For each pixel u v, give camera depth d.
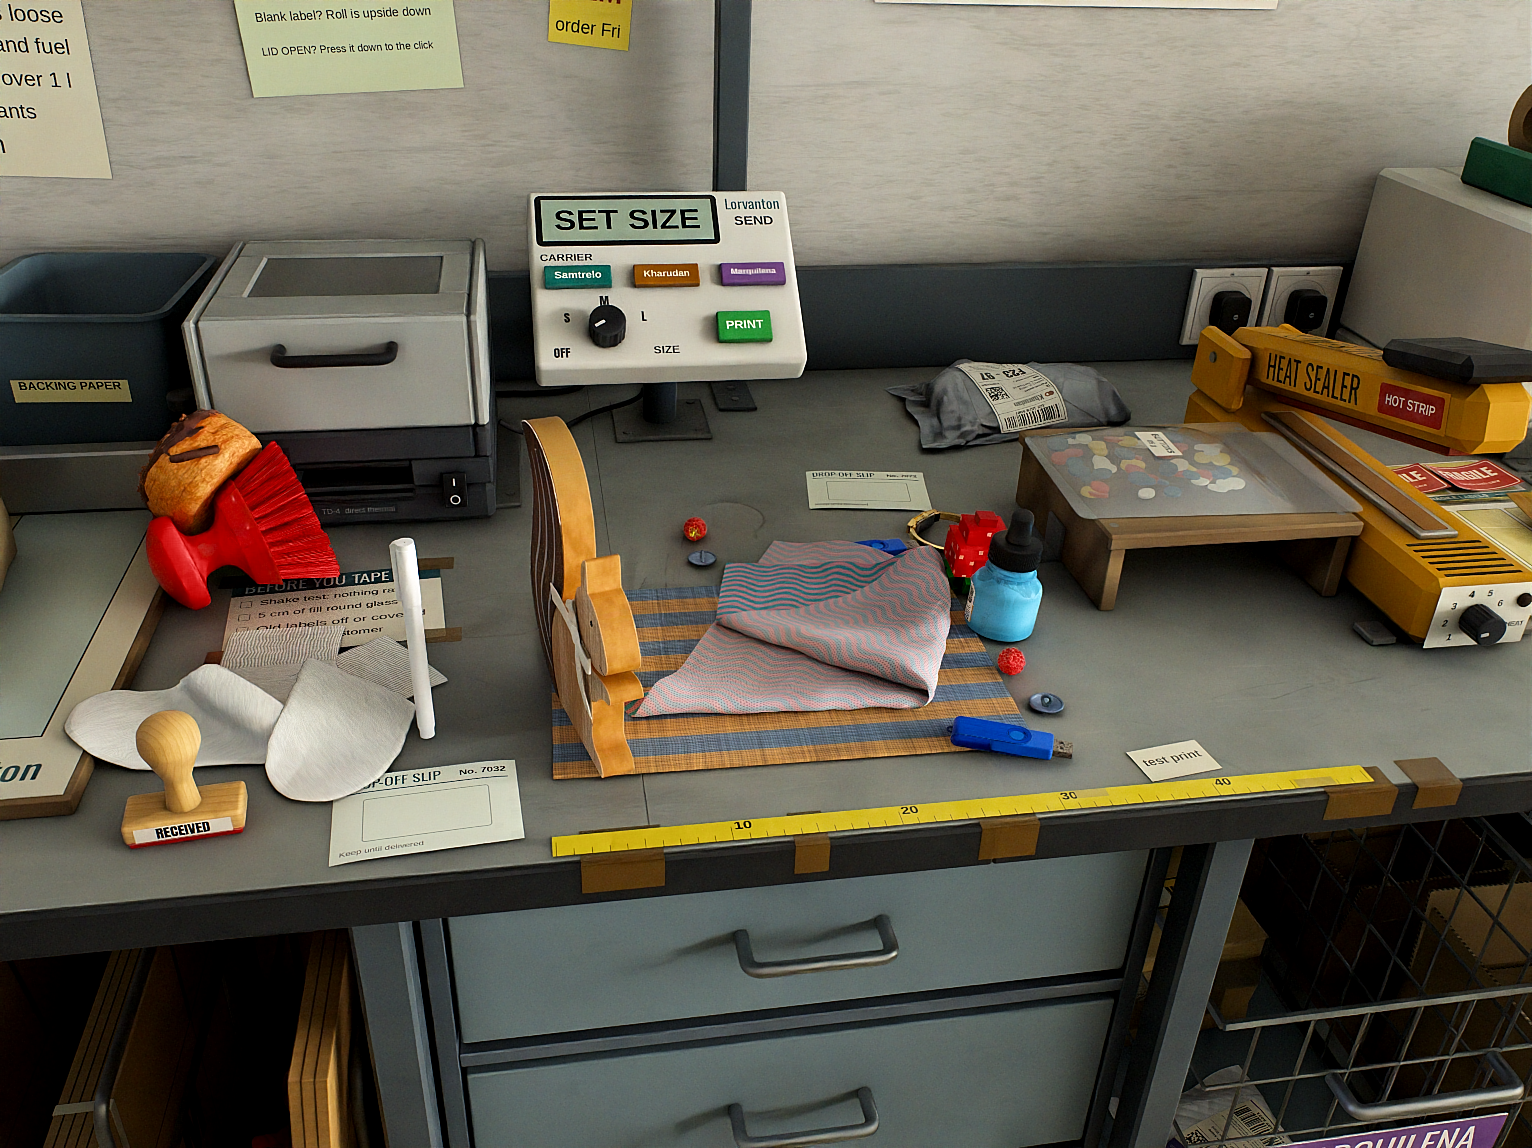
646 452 1.181
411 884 0.691
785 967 0.820
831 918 0.855
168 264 1.159
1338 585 1.007
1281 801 0.776
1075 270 1.371
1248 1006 1.503
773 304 1.110
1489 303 1.214
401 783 0.758
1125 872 0.882
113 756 0.761
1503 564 0.918
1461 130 1.409
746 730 0.812
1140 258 1.418
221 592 0.942
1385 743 0.828
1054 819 0.753
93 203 1.208
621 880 0.715
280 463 0.902
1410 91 1.377
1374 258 1.376
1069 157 1.348
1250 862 1.789
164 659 0.865
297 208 1.241
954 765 0.794
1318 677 0.893
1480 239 1.221
